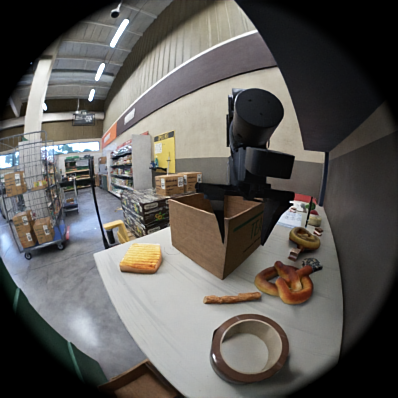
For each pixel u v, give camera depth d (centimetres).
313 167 115.9
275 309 18.9
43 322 19.6
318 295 18.8
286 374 6.9
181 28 176.4
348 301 13.4
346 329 8.9
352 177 28.8
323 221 54.0
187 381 8.3
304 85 13.8
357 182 24.6
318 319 13.7
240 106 13.7
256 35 97.8
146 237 46.2
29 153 125.8
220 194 19.9
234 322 14.3
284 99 116.5
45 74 142.6
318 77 10.5
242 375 7.0
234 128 18.2
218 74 158.0
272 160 11.9
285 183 141.9
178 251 39.1
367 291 9.1
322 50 5.6
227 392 6.5
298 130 117.4
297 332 13.1
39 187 112.0
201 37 158.0
